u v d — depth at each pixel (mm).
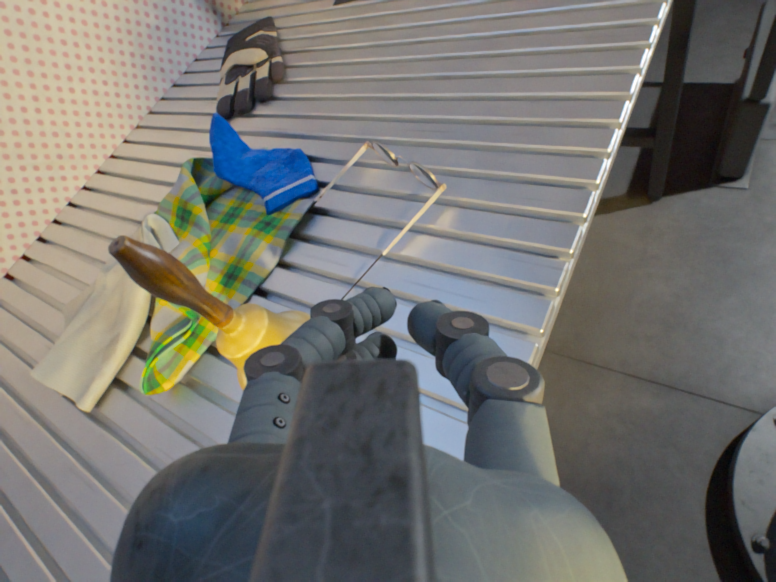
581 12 444
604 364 982
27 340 514
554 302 310
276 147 527
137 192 600
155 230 493
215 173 501
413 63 510
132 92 704
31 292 592
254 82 624
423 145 441
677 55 811
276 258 419
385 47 552
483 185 375
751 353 889
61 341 472
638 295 1032
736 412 849
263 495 60
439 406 303
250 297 411
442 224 369
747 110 926
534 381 135
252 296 410
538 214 346
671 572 767
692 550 772
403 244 374
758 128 948
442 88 465
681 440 858
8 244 618
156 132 677
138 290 430
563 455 920
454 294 330
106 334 448
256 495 61
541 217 348
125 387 429
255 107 599
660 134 965
